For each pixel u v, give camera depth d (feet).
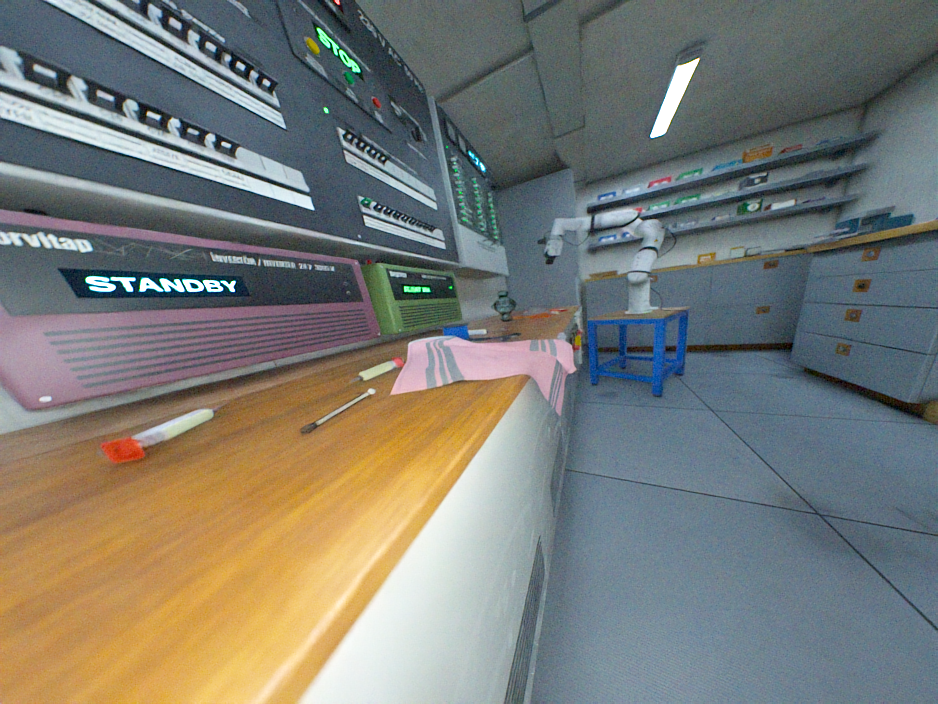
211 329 1.284
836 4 3.150
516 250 7.113
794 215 6.081
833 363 3.722
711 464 2.520
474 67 3.444
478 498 0.685
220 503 0.461
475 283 5.556
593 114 4.614
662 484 2.338
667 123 4.930
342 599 0.280
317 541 0.357
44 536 0.427
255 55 1.410
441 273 3.302
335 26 1.879
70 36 0.900
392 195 2.362
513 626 0.907
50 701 0.224
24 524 0.464
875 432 2.719
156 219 1.215
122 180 0.989
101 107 0.938
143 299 1.090
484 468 0.728
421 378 1.111
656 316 3.768
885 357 3.056
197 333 1.240
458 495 0.588
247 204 1.350
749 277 5.608
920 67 4.315
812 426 2.943
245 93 1.353
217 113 1.254
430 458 0.527
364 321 2.150
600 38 3.243
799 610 1.369
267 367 1.953
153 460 0.657
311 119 1.686
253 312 1.449
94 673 0.240
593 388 4.860
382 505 0.411
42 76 0.837
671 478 2.398
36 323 0.882
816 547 1.668
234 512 0.434
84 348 0.961
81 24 0.921
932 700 1.047
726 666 1.201
